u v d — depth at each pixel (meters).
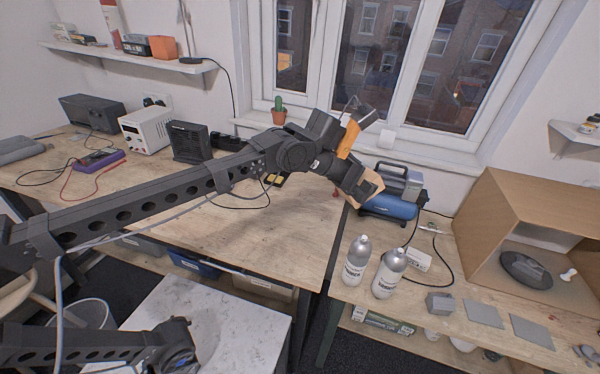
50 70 1.165
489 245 0.750
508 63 0.872
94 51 0.998
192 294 0.758
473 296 0.786
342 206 0.935
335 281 0.784
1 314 0.931
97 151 1.020
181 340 0.496
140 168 1.011
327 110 1.166
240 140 1.216
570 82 0.753
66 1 1.094
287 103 1.228
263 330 0.694
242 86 1.132
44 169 0.948
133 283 1.529
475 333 0.692
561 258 0.950
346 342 1.369
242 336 0.676
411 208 0.962
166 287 0.768
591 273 0.856
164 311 0.710
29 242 0.245
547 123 0.829
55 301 1.401
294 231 0.808
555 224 0.648
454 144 1.077
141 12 1.023
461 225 0.960
